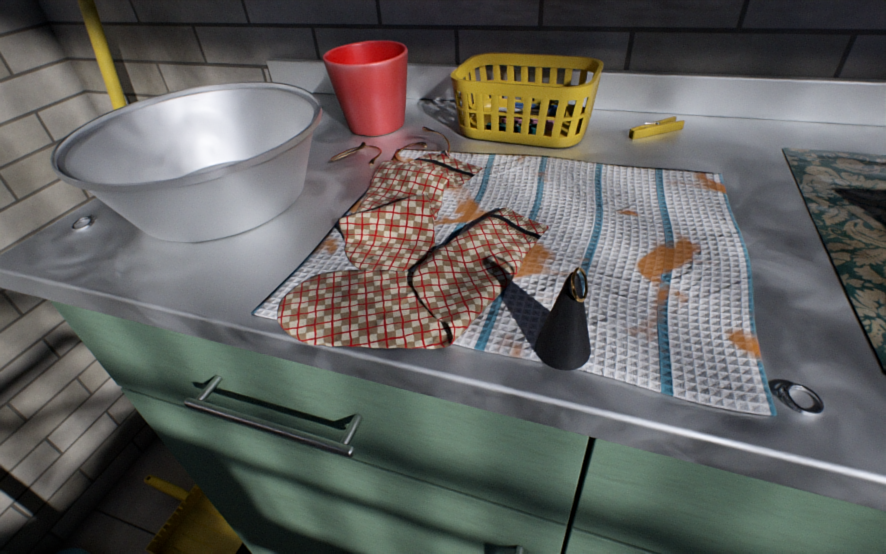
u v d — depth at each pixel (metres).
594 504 0.397
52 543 1.061
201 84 0.864
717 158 0.523
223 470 0.668
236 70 0.821
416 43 0.690
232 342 0.383
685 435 0.275
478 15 0.639
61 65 0.923
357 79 0.567
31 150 0.898
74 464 1.080
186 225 0.432
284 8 0.723
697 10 0.558
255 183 0.426
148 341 0.485
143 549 1.064
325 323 0.355
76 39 0.895
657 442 0.286
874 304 0.339
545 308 0.356
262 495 0.681
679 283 0.368
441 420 0.394
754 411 0.278
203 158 0.576
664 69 0.607
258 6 0.734
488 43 0.657
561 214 0.454
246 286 0.402
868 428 0.268
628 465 0.347
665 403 0.289
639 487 0.360
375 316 0.357
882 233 0.401
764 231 0.415
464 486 0.455
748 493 0.322
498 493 0.441
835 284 0.359
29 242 0.479
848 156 0.506
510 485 0.424
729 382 0.295
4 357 0.911
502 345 0.330
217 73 0.838
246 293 0.395
